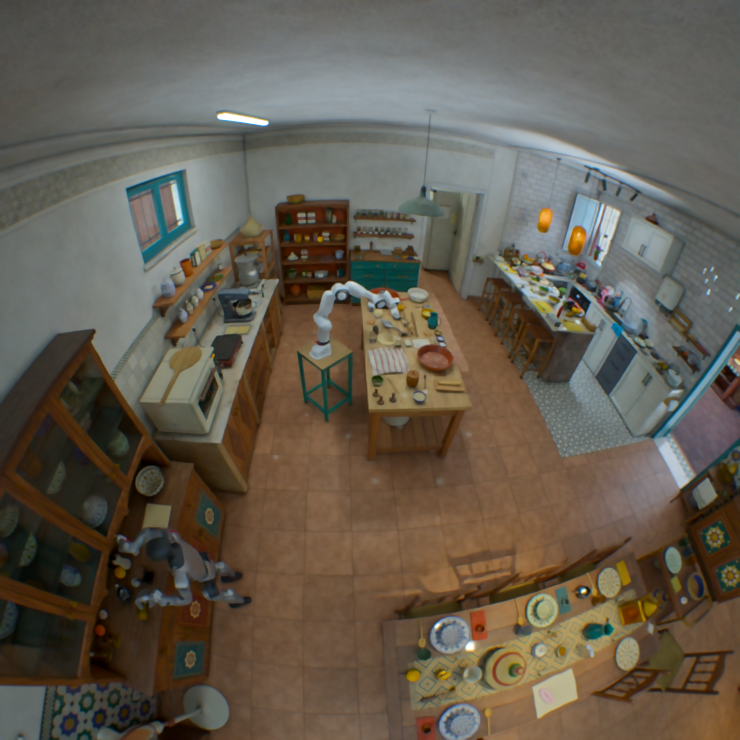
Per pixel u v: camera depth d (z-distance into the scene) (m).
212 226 2.925
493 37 0.339
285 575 2.093
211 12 0.230
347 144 3.500
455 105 1.256
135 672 0.785
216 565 1.751
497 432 3.246
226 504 2.514
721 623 1.022
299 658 1.581
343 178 3.882
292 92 1.076
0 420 0.603
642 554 1.952
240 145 3.224
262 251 3.808
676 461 2.743
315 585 2.053
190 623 1.373
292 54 0.535
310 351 2.951
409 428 3.028
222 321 3.133
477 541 2.342
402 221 4.413
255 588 1.978
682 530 2.010
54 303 0.983
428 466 2.933
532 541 2.289
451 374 2.676
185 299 2.533
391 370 2.651
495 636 1.212
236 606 1.821
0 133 0.248
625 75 0.272
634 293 3.392
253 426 3.027
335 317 4.802
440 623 1.296
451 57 0.519
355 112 1.997
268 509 2.527
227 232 3.391
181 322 2.332
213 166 2.622
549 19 0.206
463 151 3.556
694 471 2.570
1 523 0.451
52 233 0.870
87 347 1.032
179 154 1.899
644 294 3.181
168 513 1.565
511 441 3.151
